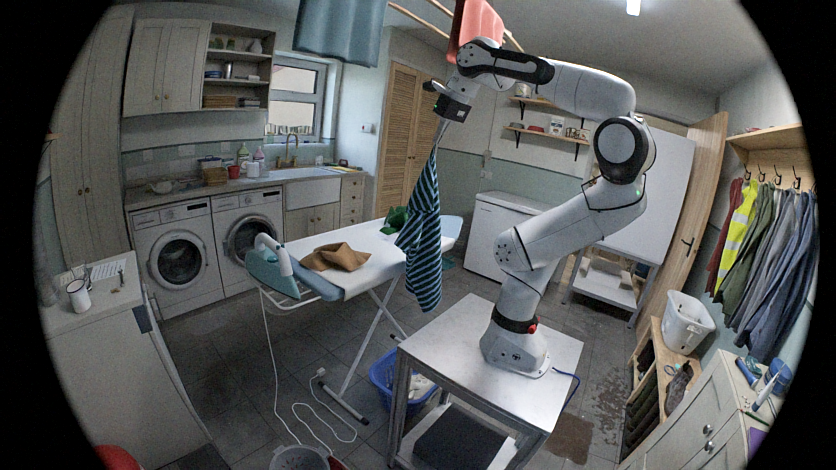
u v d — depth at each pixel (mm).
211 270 1780
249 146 2252
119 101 976
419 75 2813
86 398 376
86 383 392
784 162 593
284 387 1353
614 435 1199
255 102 1959
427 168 865
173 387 725
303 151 2761
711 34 814
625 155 393
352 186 2746
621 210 465
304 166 2731
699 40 961
